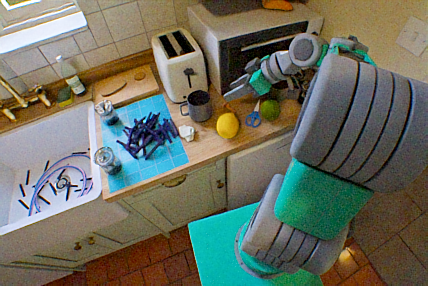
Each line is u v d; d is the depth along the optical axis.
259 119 0.794
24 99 0.818
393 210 1.422
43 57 0.811
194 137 0.764
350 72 0.144
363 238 1.329
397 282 1.159
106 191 0.652
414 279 1.160
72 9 0.863
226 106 0.824
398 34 0.570
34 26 0.831
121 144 0.729
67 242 0.867
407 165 0.129
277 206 0.227
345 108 0.138
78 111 0.902
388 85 0.136
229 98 0.625
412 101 0.129
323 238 0.214
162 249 1.353
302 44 0.424
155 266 1.290
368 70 0.145
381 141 0.132
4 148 0.852
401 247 1.274
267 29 0.701
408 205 1.434
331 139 0.146
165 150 0.735
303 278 0.492
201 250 0.544
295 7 0.797
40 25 0.831
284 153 0.951
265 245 0.243
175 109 0.845
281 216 0.225
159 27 0.952
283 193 0.214
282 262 0.360
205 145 0.743
